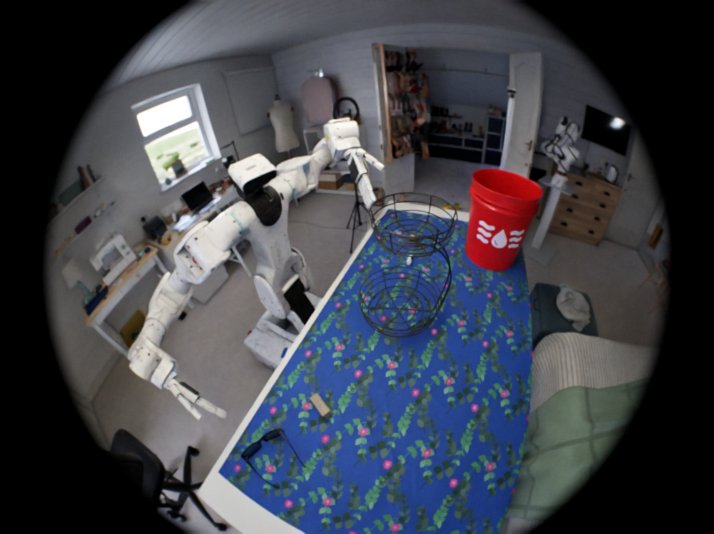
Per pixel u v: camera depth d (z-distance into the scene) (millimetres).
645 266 1576
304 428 569
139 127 1459
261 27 1302
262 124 2834
